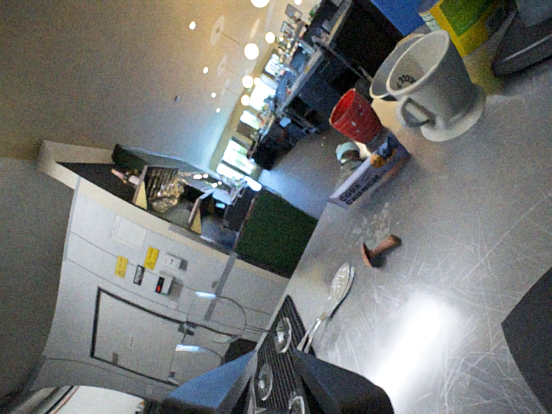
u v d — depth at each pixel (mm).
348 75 2135
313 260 420
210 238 1596
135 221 1332
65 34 897
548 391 82
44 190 1129
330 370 74
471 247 154
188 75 2995
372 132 361
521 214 119
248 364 88
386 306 218
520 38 139
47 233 1269
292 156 4973
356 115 337
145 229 1363
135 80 1768
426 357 150
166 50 2022
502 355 99
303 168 3678
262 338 483
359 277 280
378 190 317
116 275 1352
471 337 122
